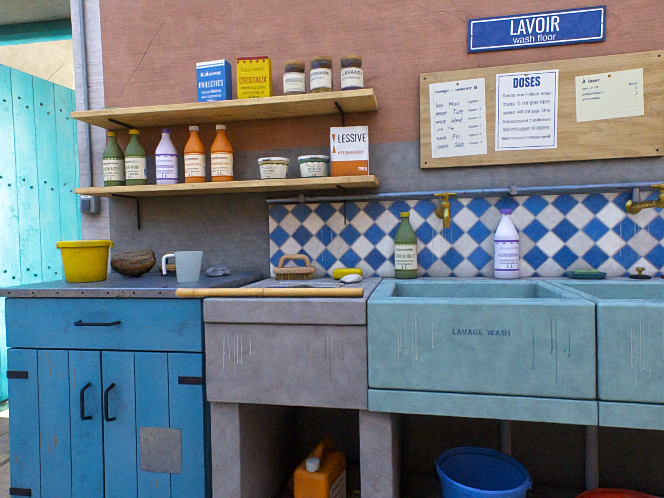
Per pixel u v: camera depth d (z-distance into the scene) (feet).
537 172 5.469
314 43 5.935
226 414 4.294
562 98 5.336
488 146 5.510
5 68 9.303
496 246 5.306
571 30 5.325
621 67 5.210
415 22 5.682
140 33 6.410
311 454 5.104
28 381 4.929
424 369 3.825
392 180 5.804
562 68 5.326
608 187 5.205
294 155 6.041
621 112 5.223
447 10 5.605
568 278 5.216
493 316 3.702
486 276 5.580
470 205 5.587
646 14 5.200
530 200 5.453
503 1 5.480
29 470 4.963
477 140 5.530
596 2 5.289
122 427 4.731
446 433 5.791
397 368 3.868
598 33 5.273
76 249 5.207
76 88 6.634
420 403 3.841
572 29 5.323
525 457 5.617
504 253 5.246
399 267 5.509
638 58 5.176
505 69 5.444
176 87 6.335
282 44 6.018
